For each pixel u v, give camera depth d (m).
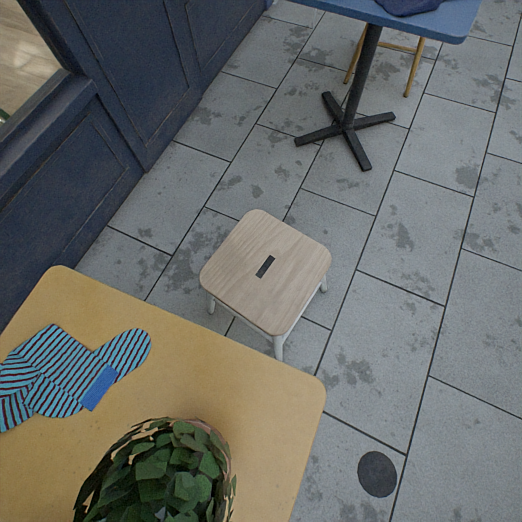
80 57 1.039
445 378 1.175
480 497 1.031
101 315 0.573
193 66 1.610
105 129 1.276
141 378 0.527
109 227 1.499
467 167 1.540
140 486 0.245
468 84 1.757
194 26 1.525
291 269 0.902
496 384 1.160
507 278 1.314
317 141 1.647
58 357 0.543
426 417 1.128
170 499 0.252
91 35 1.043
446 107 1.698
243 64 1.906
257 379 0.518
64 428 0.503
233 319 1.299
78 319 0.572
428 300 1.293
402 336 1.242
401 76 1.805
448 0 0.887
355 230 1.433
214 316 1.307
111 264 1.422
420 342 1.230
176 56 1.463
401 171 1.549
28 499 0.468
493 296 1.287
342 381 1.187
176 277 1.383
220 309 1.318
